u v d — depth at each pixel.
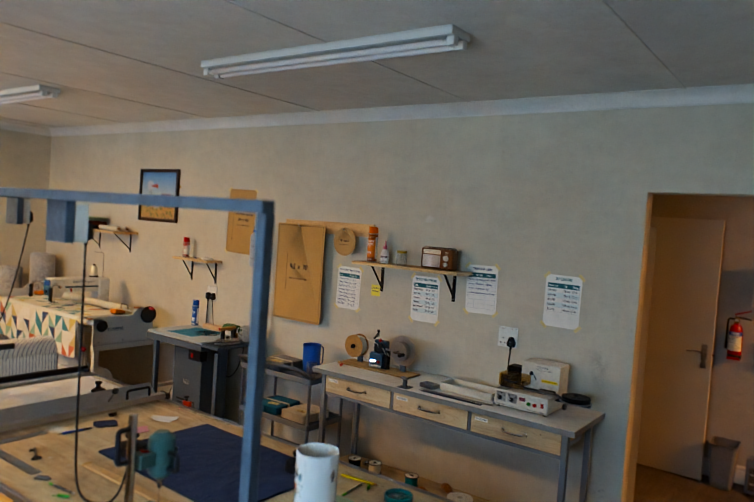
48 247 7.045
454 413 3.535
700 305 5.030
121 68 3.660
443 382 3.755
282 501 2.159
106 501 2.069
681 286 5.117
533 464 3.728
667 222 5.187
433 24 2.478
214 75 3.673
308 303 4.681
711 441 4.993
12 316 5.748
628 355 3.419
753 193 3.083
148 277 5.954
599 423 3.506
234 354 5.250
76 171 6.714
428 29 2.515
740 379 5.042
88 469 2.309
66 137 6.838
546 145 3.696
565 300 3.621
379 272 4.391
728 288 5.096
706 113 3.206
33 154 6.884
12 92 4.562
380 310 4.383
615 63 2.845
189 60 3.350
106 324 4.977
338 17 2.474
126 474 1.895
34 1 2.540
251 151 5.149
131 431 1.888
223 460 2.462
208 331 5.139
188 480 2.257
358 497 2.232
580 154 3.579
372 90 3.782
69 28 2.897
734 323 4.993
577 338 3.581
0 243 6.688
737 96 3.109
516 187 3.803
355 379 3.885
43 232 7.037
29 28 2.944
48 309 5.408
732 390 5.074
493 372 3.882
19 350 3.610
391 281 4.331
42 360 3.709
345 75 3.444
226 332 5.030
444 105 4.029
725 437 5.101
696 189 3.230
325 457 1.812
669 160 3.306
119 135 6.251
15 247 6.812
